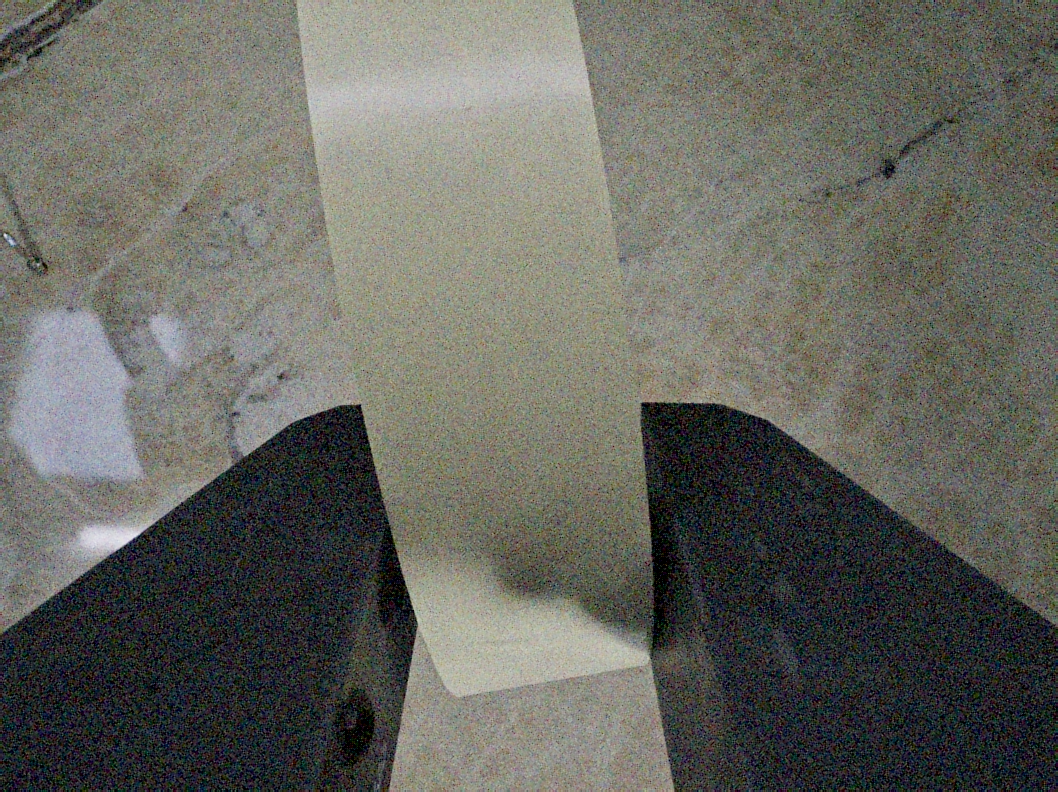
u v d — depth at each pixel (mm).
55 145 525
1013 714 67
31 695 69
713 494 95
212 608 78
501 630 97
